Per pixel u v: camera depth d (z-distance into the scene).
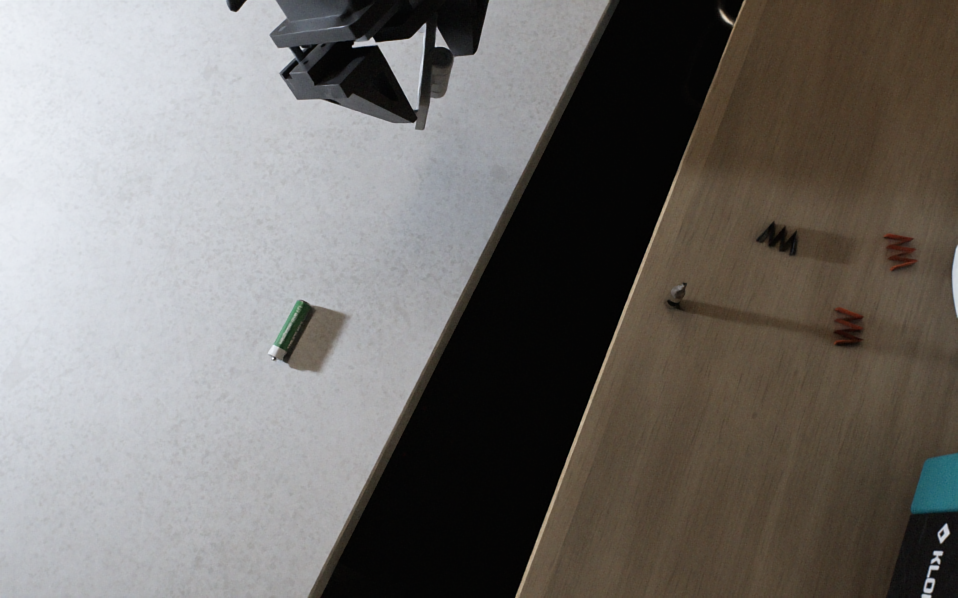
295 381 0.516
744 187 0.420
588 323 1.311
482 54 0.582
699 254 0.411
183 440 0.508
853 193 0.417
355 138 0.566
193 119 0.576
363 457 0.500
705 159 0.426
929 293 0.399
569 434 1.259
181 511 0.495
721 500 0.375
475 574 1.204
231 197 0.557
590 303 1.321
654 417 0.387
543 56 0.579
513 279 1.340
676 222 0.416
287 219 0.550
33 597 0.485
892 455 0.377
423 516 1.232
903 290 0.400
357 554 1.220
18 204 0.562
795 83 0.437
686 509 0.374
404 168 0.558
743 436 0.383
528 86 0.572
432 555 1.215
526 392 1.282
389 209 0.549
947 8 0.445
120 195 0.561
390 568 1.212
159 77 0.588
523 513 1.227
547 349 1.301
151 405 0.516
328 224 0.548
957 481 0.327
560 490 0.379
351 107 0.418
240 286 0.537
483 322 1.320
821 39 0.444
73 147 0.574
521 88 0.572
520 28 0.587
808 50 0.442
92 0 0.610
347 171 0.559
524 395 1.280
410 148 0.562
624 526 0.373
